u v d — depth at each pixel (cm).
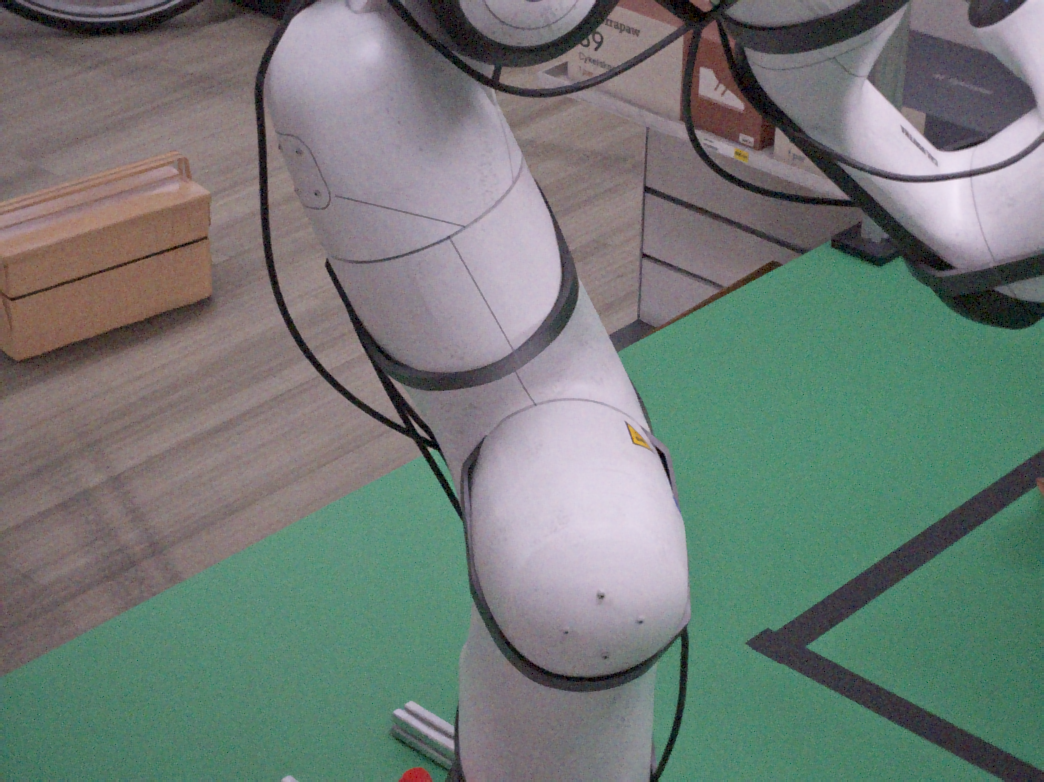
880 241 238.4
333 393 361.7
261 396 360.7
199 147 433.1
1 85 454.7
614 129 441.8
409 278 121.9
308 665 181.5
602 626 124.5
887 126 134.5
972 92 284.5
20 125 439.9
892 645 184.6
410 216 120.0
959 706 178.4
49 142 434.0
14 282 361.6
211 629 185.2
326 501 337.1
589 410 132.2
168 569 322.8
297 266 395.5
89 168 425.2
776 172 294.0
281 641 184.0
